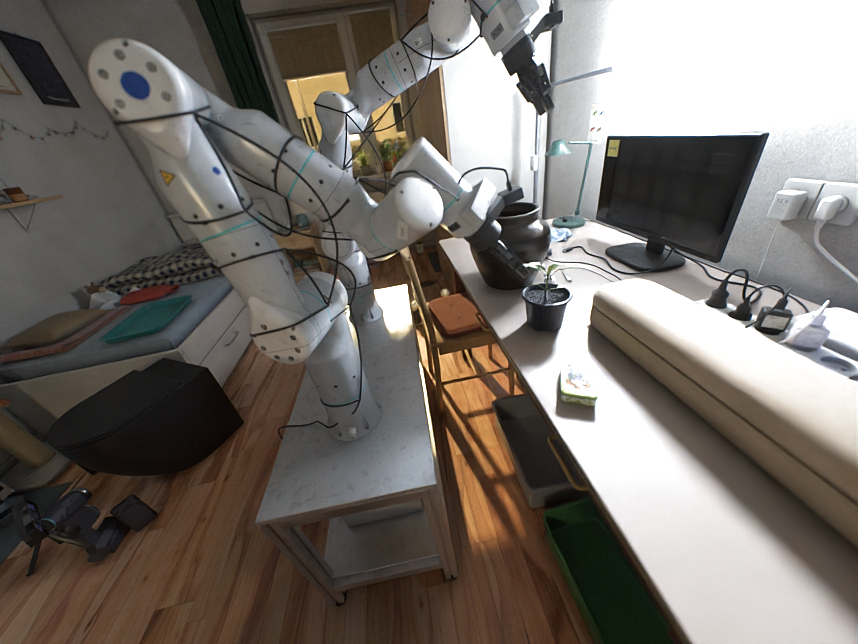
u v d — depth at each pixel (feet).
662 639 2.552
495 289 3.210
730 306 2.204
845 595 1.020
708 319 1.807
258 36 8.660
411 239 1.869
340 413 2.477
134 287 7.056
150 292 6.714
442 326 4.291
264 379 6.341
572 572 3.002
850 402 1.244
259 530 3.777
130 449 3.888
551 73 5.061
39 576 3.688
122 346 5.197
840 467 1.098
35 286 6.079
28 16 7.014
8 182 5.992
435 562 2.869
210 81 8.635
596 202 4.623
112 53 1.177
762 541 1.169
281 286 1.753
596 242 3.897
